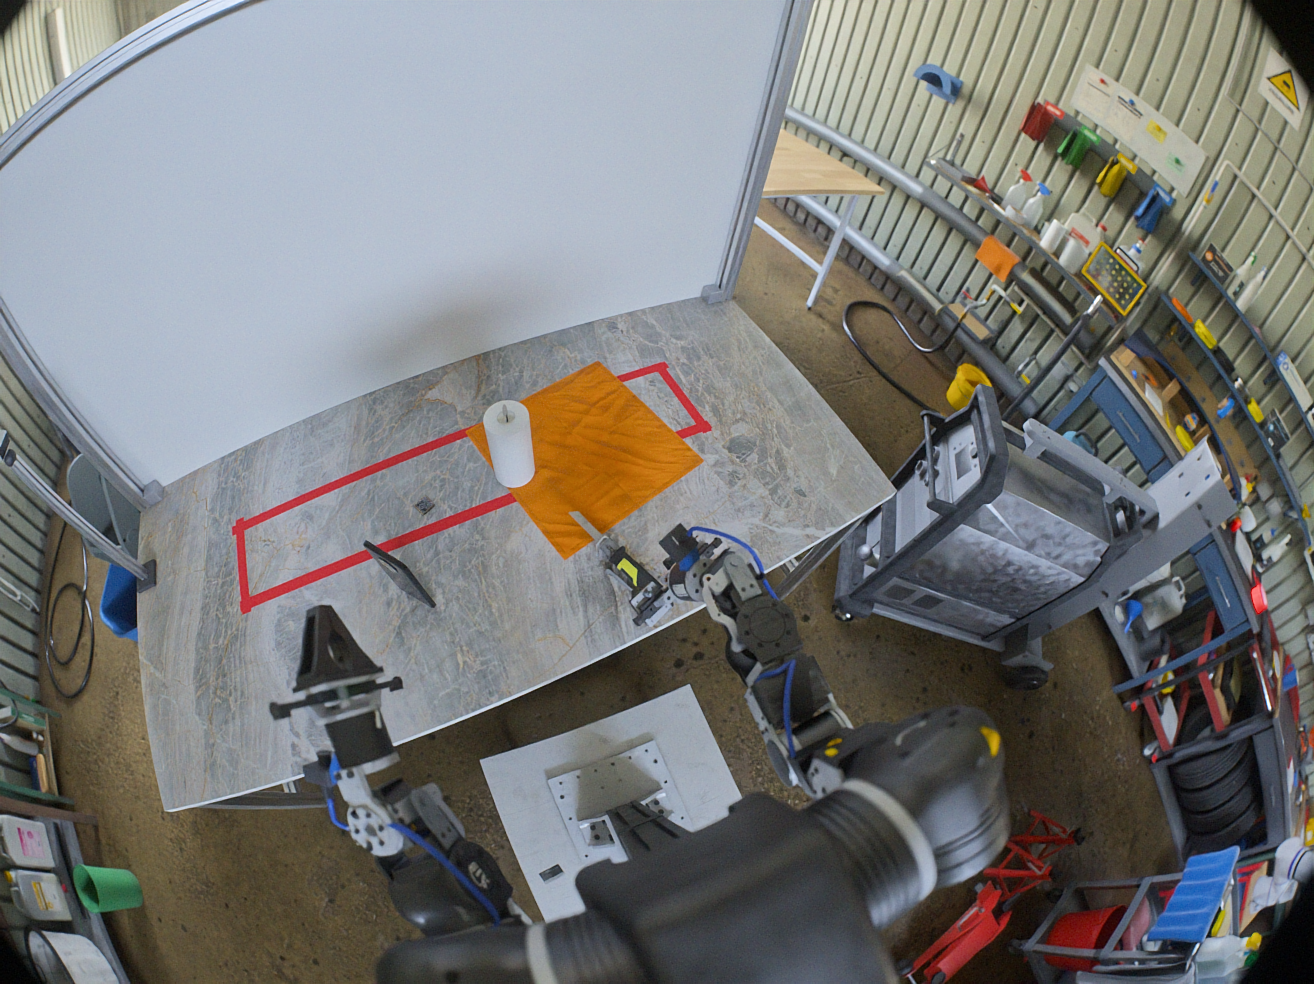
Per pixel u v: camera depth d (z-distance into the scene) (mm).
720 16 598
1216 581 873
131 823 721
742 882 155
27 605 868
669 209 958
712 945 137
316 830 967
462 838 329
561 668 706
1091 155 1158
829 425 1040
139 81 223
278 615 670
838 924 141
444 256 798
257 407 793
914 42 1625
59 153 185
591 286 1042
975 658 1488
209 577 674
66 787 635
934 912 968
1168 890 659
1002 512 939
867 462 997
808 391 1090
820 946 136
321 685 309
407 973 131
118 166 291
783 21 629
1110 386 1236
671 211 965
